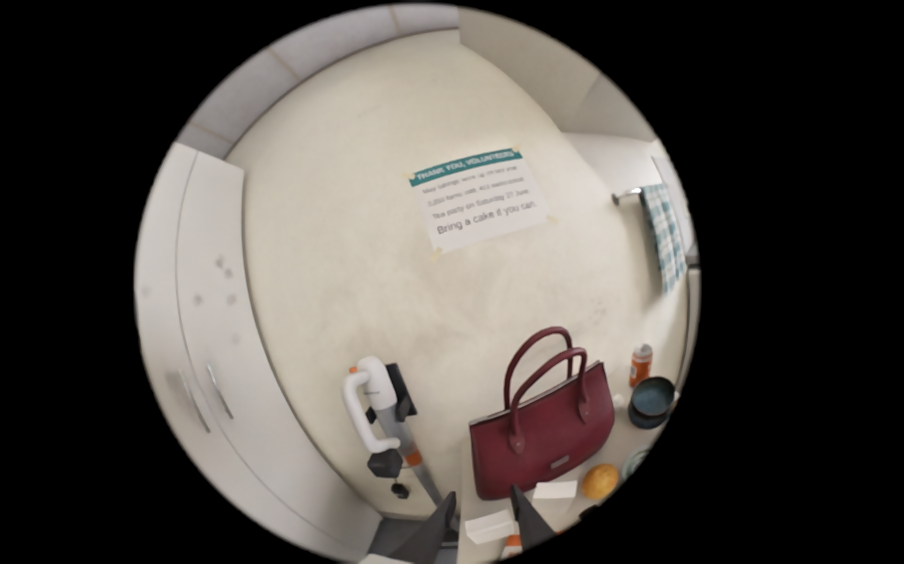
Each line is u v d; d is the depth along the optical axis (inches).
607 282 12.45
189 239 10.32
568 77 5.39
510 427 7.92
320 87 17.30
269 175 19.08
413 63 14.39
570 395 7.41
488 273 14.82
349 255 16.91
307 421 19.68
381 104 15.62
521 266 14.27
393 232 16.06
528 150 13.28
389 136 15.68
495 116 13.52
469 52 12.59
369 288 16.68
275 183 18.77
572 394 7.39
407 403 15.34
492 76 12.75
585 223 12.70
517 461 6.84
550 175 13.09
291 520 6.37
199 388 8.02
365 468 18.56
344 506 14.77
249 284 20.26
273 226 18.85
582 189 12.43
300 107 18.06
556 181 13.01
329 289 17.47
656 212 7.67
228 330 14.66
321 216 17.36
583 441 5.61
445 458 16.29
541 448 6.70
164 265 6.64
